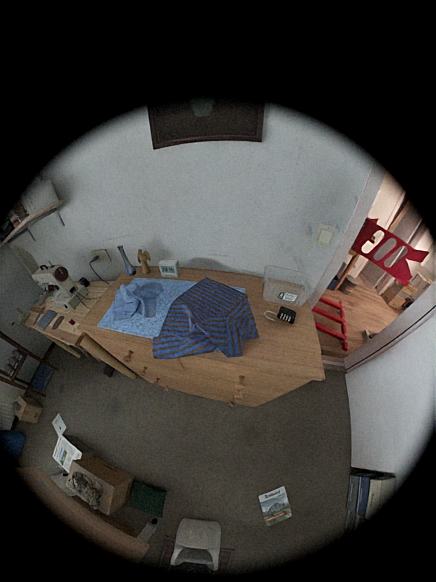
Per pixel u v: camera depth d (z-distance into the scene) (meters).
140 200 0.436
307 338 0.444
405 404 0.483
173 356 0.406
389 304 1.833
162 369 0.668
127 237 0.590
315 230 0.412
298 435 0.947
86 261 0.745
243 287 0.584
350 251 1.392
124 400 1.114
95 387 1.160
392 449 0.453
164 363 0.575
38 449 0.724
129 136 0.220
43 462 0.670
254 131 0.200
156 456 0.884
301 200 0.345
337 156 0.187
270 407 1.089
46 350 1.298
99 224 0.528
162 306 0.522
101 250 0.656
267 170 0.298
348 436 0.877
